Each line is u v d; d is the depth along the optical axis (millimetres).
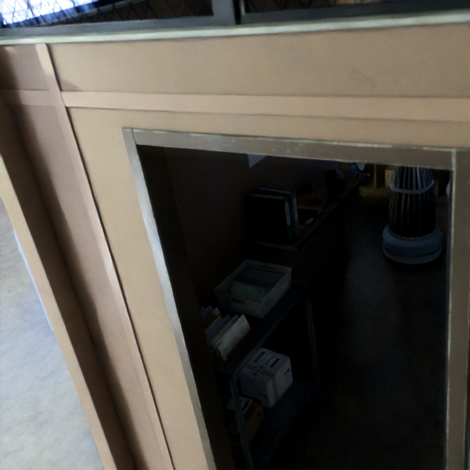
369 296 4344
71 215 2165
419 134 1281
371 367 3684
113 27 1658
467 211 1296
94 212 2066
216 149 1605
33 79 1900
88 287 2350
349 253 4921
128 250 2079
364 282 4513
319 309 4294
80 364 2514
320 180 4141
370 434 3229
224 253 3338
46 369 4165
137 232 1999
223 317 2982
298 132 1447
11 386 4061
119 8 2396
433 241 4472
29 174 2149
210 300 3123
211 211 3165
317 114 1386
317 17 1317
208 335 2707
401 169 4325
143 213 1912
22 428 3684
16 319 4805
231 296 2948
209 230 3176
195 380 2246
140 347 2358
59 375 4083
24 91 1946
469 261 1354
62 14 2237
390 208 4537
